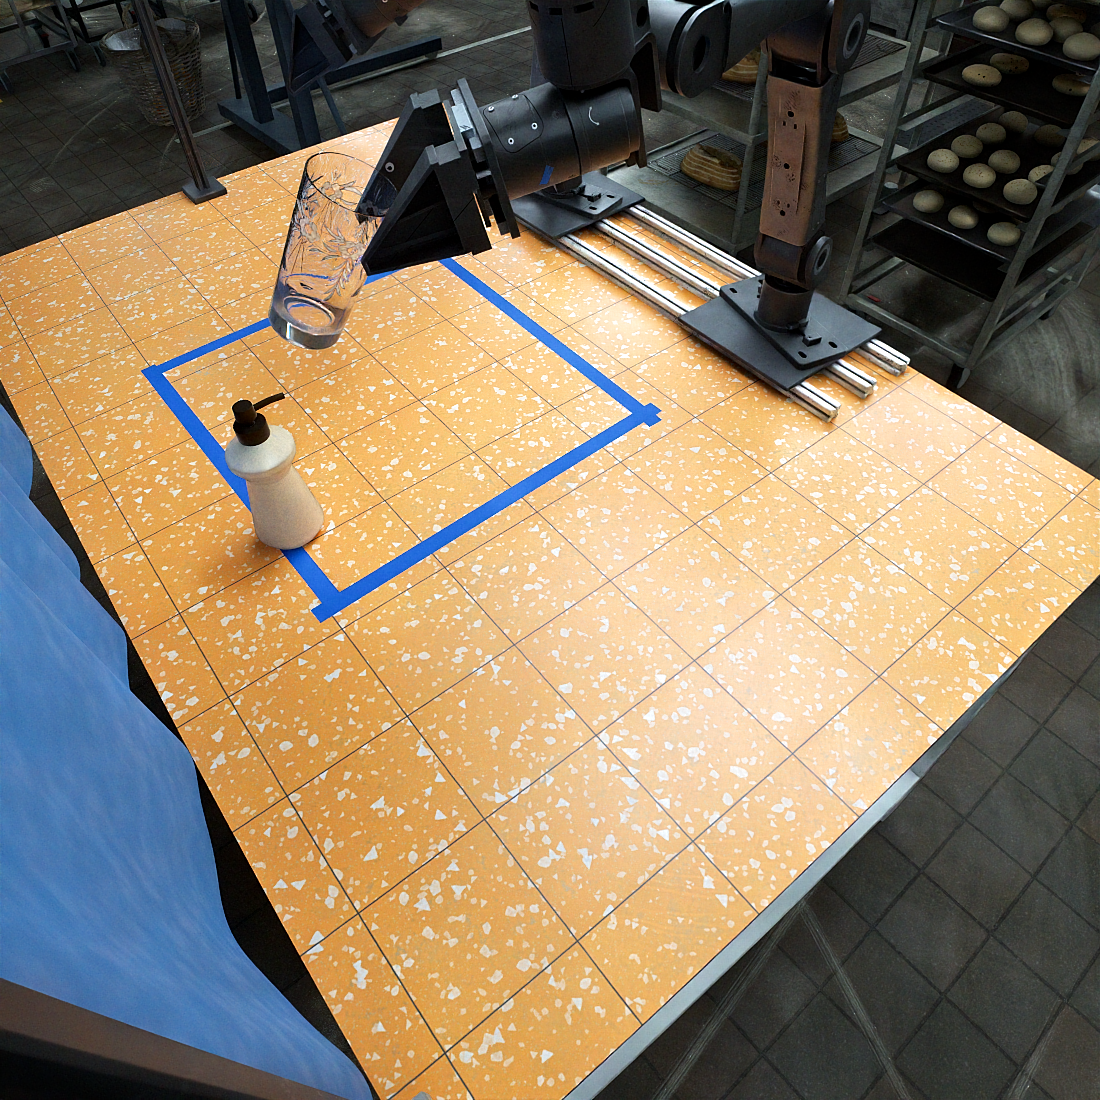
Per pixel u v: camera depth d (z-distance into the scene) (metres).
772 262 0.931
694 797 0.662
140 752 0.548
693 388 0.994
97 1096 0.120
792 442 0.930
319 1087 0.415
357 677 0.742
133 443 0.952
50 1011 0.110
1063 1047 1.274
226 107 3.527
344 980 0.578
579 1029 0.556
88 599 0.708
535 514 0.866
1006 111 2.303
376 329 1.086
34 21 4.350
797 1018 1.319
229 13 3.053
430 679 0.739
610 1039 0.551
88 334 1.099
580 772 0.679
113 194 3.235
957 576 0.802
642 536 0.843
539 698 0.724
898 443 0.926
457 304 1.120
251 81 3.256
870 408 0.965
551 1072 0.539
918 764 1.329
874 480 0.889
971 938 1.389
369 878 0.625
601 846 0.638
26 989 0.107
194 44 3.469
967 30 1.759
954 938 1.390
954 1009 1.318
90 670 0.526
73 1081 0.112
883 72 2.426
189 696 0.732
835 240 2.874
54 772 0.389
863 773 0.672
